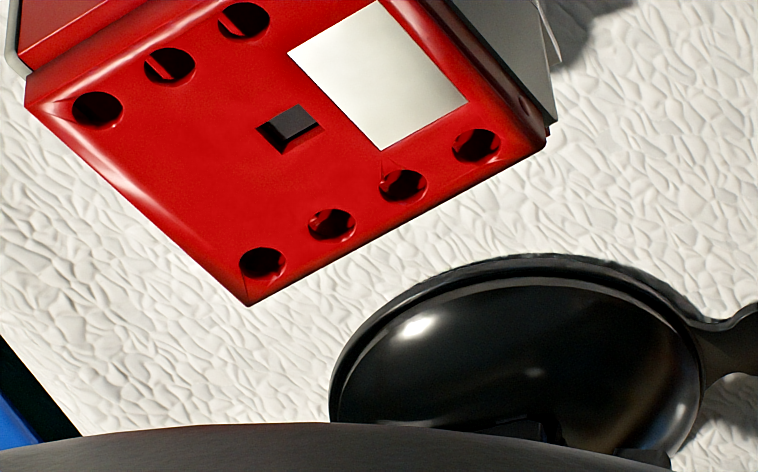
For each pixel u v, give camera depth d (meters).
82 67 0.228
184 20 0.223
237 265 0.249
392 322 0.425
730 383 0.453
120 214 0.408
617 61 0.389
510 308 0.418
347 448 0.052
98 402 0.437
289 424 0.054
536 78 0.245
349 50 0.227
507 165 0.240
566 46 0.386
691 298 0.434
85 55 0.229
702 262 0.427
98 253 0.414
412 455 0.052
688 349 0.434
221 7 0.222
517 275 0.421
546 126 0.245
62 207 0.405
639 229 0.420
